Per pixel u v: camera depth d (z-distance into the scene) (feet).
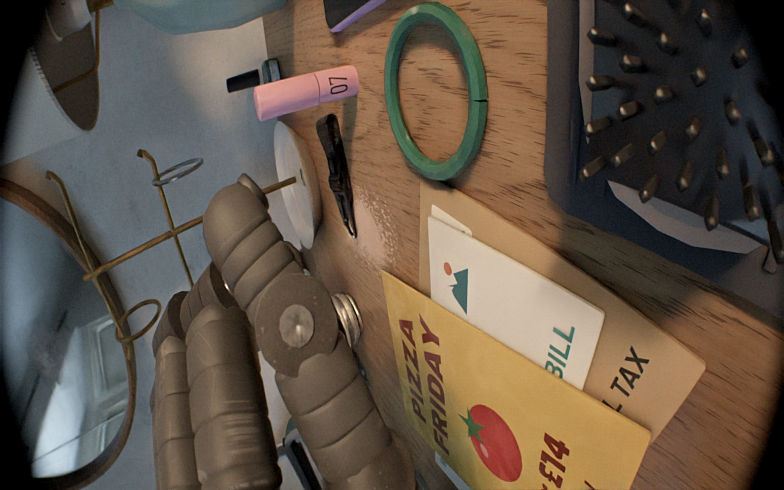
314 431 0.189
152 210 1.218
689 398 0.268
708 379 0.244
